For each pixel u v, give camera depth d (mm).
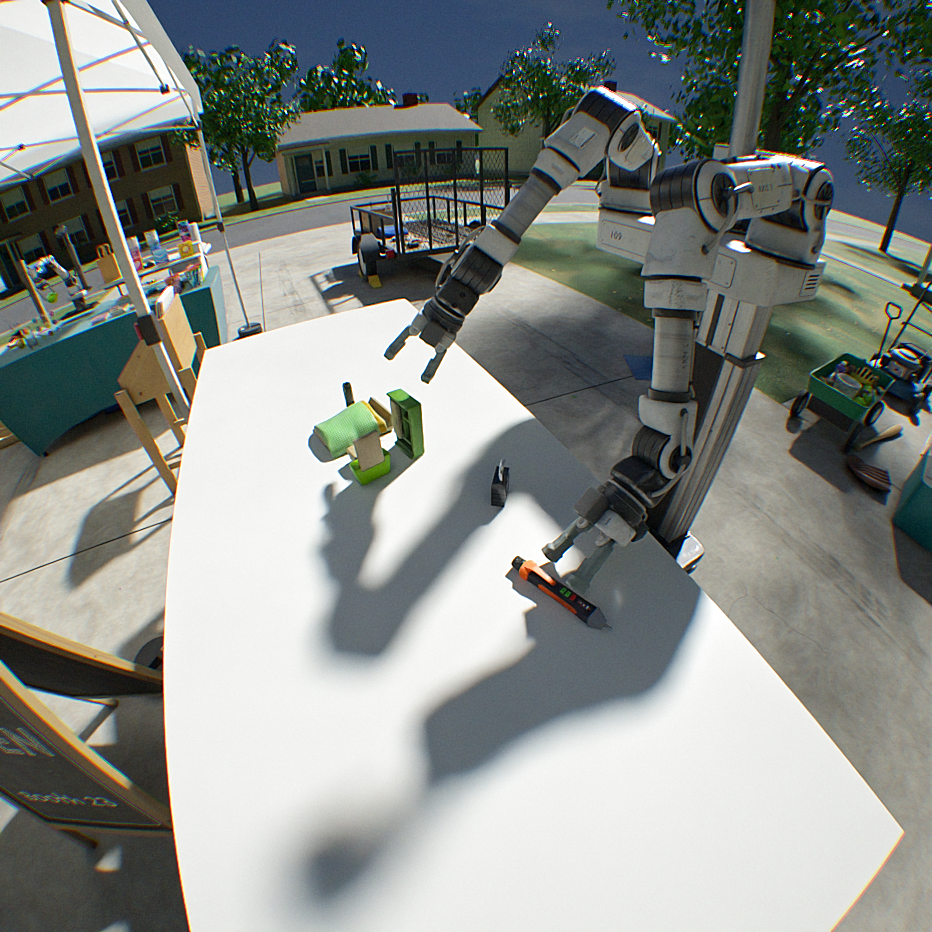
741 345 798
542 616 506
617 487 487
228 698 421
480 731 402
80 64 1274
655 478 473
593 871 286
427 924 257
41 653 547
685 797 327
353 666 461
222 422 867
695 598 507
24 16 647
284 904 261
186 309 2172
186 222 2228
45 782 522
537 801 343
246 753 374
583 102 452
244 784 348
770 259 491
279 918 251
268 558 583
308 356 1092
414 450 729
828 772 311
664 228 396
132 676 736
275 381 995
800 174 386
